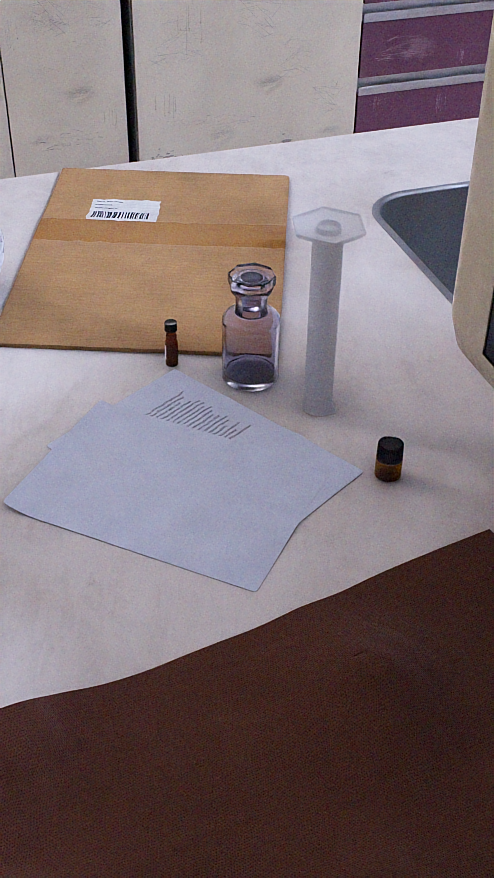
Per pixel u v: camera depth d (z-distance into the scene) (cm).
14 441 92.3
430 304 109.7
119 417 94.7
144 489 87.6
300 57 288.9
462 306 76.0
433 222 131.3
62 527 84.3
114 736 69.4
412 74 303.7
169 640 75.7
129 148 300.0
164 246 117.3
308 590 79.5
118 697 71.4
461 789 66.5
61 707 68.7
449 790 66.4
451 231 132.7
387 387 98.8
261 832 64.3
